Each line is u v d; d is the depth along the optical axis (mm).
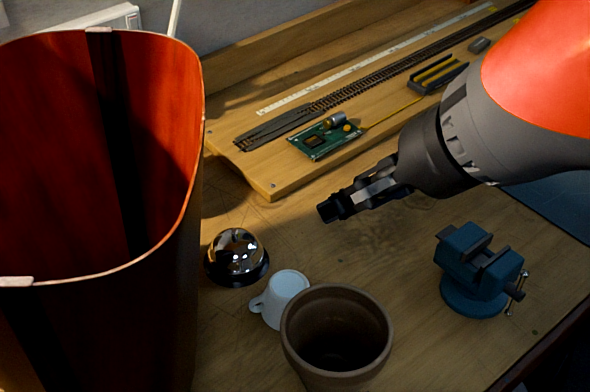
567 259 864
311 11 1189
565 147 432
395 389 721
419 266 849
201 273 833
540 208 928
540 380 1265
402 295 815
